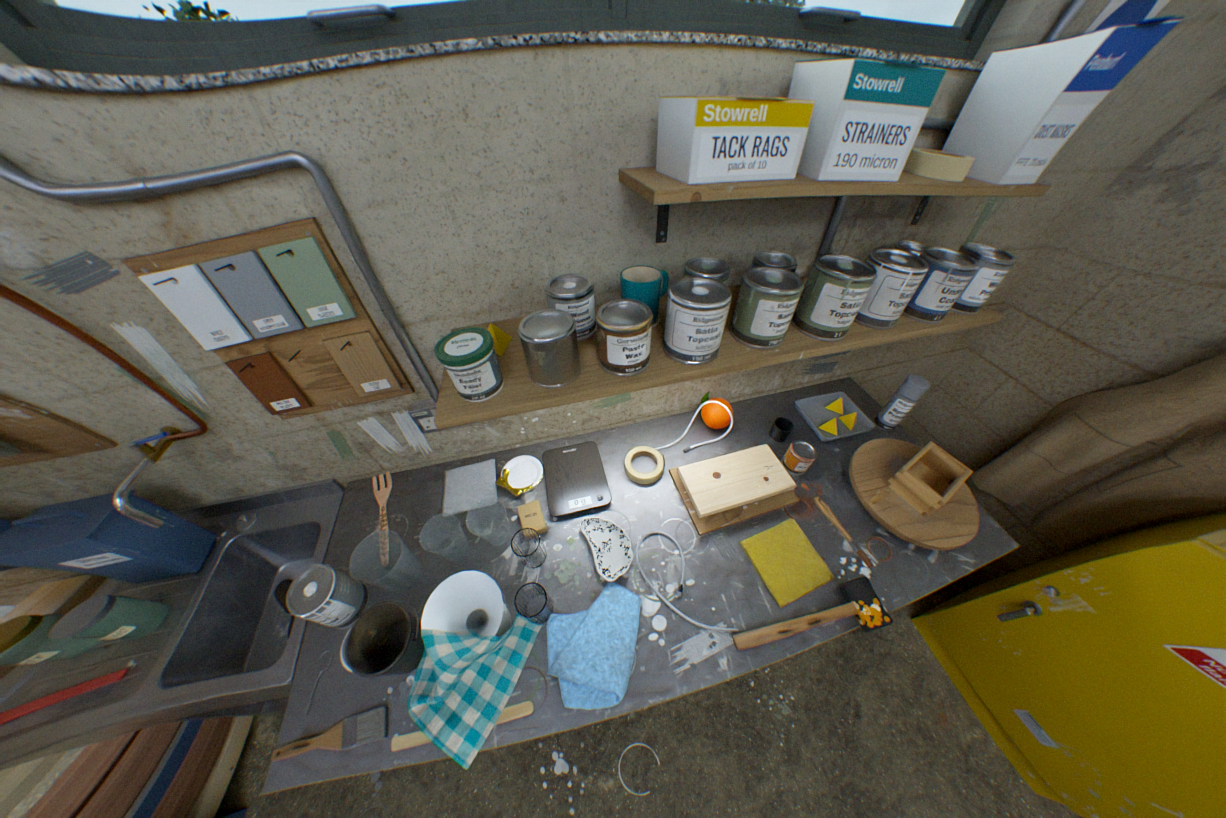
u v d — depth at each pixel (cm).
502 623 59.7
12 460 59.4
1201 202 69.6
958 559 70.1
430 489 90.8
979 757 97.5
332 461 86.0
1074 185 76.8
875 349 109.6
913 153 53.6
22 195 36.4
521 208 55.2
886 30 50.3
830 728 108.6
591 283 58.4
